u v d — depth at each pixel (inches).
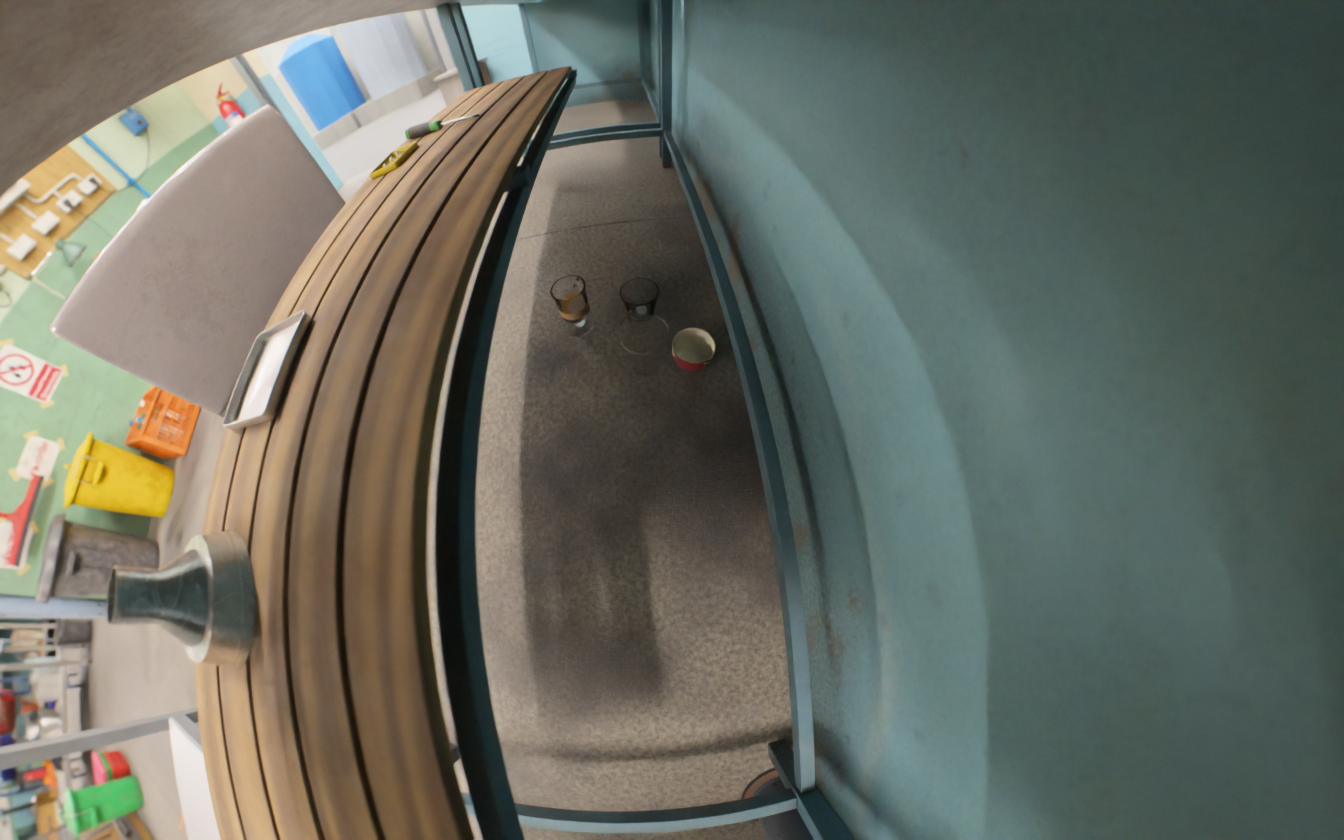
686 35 22.73
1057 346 3.75
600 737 16.92
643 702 18.18
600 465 25.07
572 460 25.23
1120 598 1.99
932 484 8.40
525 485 24.47
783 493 17.44
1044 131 2.35
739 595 21.23
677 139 41.60
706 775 15.45
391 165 14.20
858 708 10.92
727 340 29.25
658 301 31.09
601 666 19.29
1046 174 2.77
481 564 22.00
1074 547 3.29
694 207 27.39
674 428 26.13
